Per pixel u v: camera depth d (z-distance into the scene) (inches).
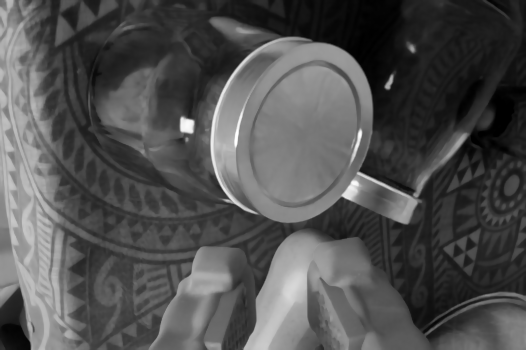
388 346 8.17
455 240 24.30
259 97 11.91
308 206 13.29
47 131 16.10
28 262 18.73
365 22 19.23
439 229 23.69
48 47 15.39
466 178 23.42
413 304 24.48
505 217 25.17
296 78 12.17
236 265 9.21
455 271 24.88
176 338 8.76
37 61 15.32
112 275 18.28
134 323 19.14
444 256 24.31
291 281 19.23
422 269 23.97
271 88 12.05
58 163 16.48
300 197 13.17
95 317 18.49
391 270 23.26
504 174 24.30
